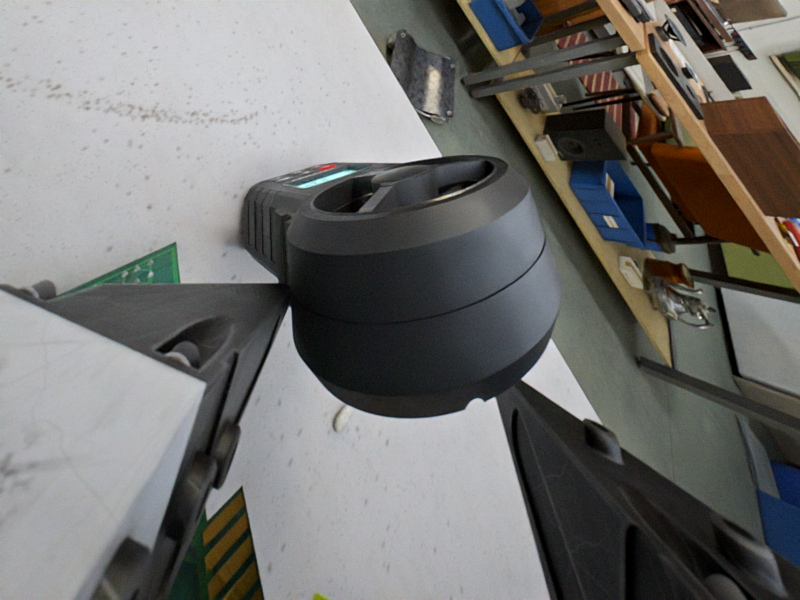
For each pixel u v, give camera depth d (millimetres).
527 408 65
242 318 60
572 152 1487
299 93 220
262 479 133
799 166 833
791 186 856
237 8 221
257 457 135
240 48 209
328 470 146
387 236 67
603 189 1365
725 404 1186
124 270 131
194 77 185
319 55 244
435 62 1354
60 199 134
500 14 1368
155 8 189
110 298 51
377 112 253
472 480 178
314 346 67
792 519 1400
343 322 63
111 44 168
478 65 1712
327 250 70
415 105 1194
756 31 2602
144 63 173
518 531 181
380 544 145
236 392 52
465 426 189
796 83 2632
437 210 70
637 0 1047
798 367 1744
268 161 189
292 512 134
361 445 157
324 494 141
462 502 171
